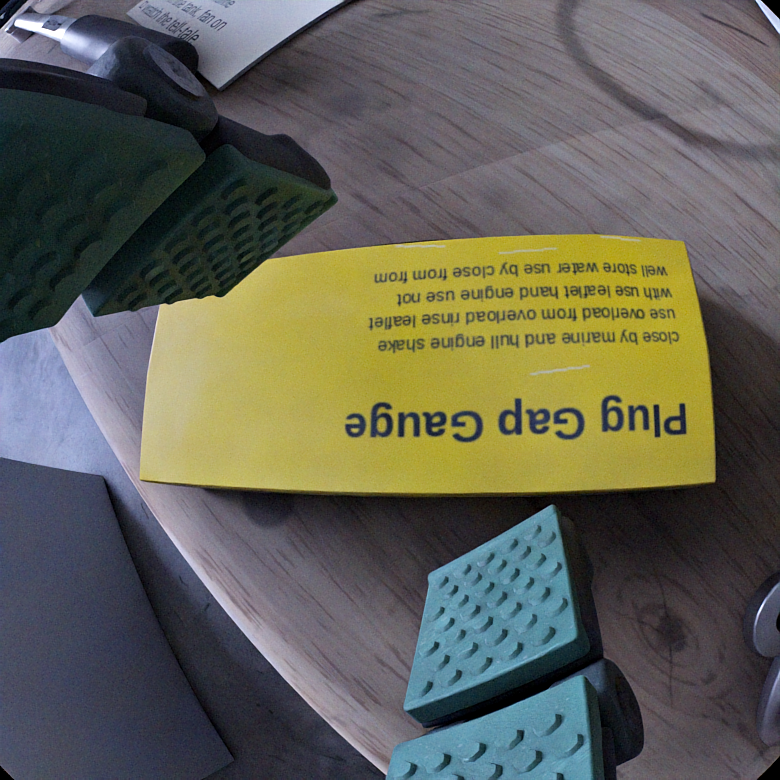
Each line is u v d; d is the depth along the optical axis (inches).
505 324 3.98
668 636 4.00
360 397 4.16
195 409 4.53
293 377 4.34
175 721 36.59
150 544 45.65
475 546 4.68
